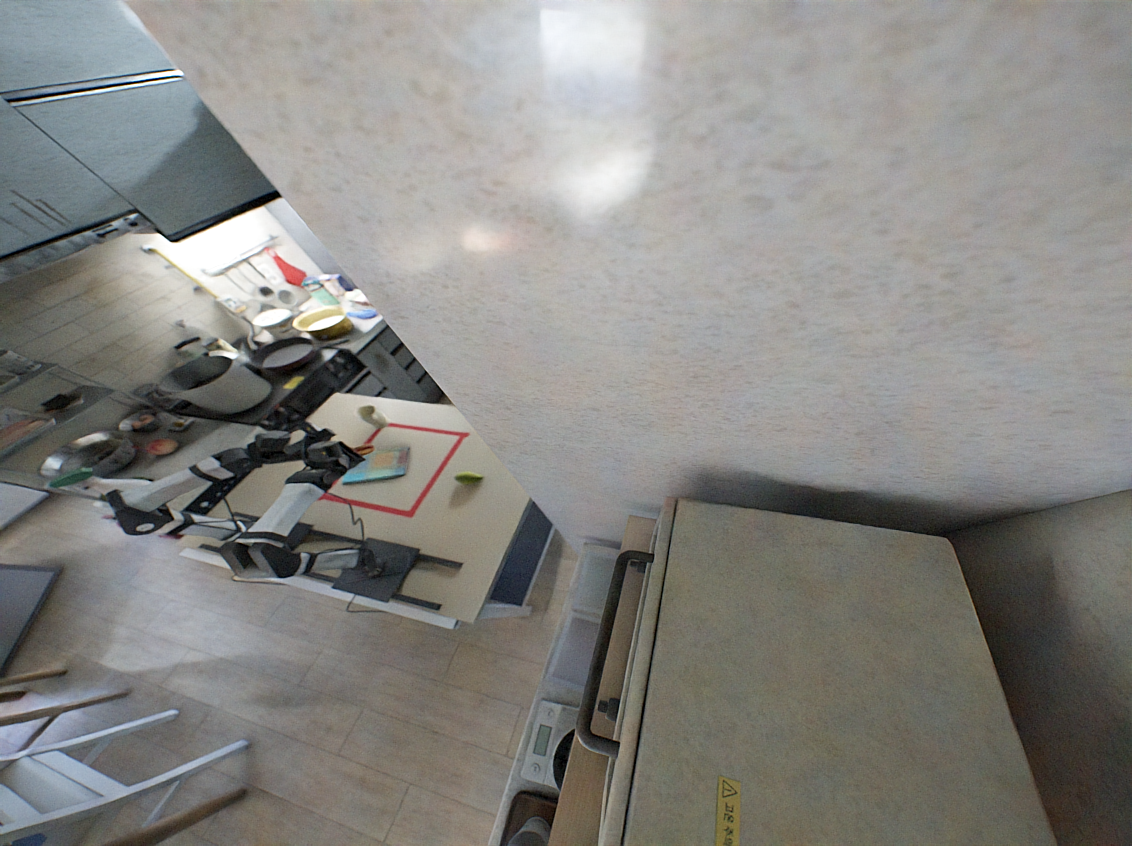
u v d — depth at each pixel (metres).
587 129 0.138
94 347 1.389
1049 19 0.094
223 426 1.458
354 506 1.263
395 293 0.246
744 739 0.253
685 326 0.219
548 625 1.589
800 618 0.298
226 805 1.262
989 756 0.237
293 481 0.834
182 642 1.684
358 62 0.133
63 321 1.307
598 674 0.298
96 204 1.117
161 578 1.908
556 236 0.181
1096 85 0.103
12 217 0.987
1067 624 0.300
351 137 0.158
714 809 0.233
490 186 0.165
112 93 1.102
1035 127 0.113
